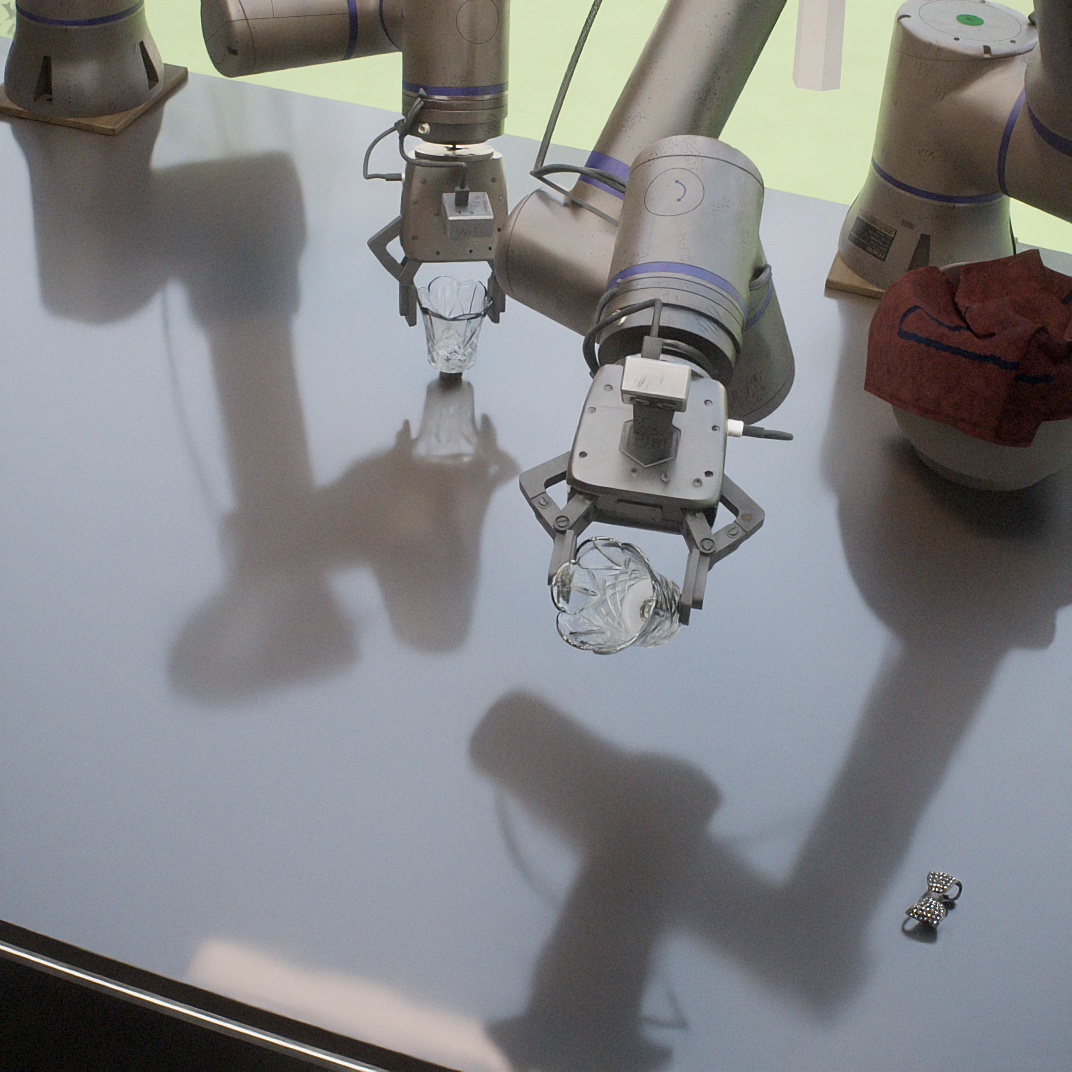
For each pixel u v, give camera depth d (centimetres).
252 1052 187.2
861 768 146.9
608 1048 123.3
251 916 130.1
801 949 131.4
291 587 159.7
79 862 132.7
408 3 172.2
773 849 139.2
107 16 222.6
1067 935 133.9
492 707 149.6
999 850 140.5
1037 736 151.2
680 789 143.7
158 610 155.9
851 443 183.6
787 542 170.0
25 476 169.3
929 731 150.9
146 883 131.7
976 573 168.3
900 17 196.8
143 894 130.8
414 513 169.4
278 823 137.6
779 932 132.6
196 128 228.5
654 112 147.5
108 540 162.8
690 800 142.8
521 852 137.2
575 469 123.4
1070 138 179.4
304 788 140.7
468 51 171.5
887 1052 124.4
